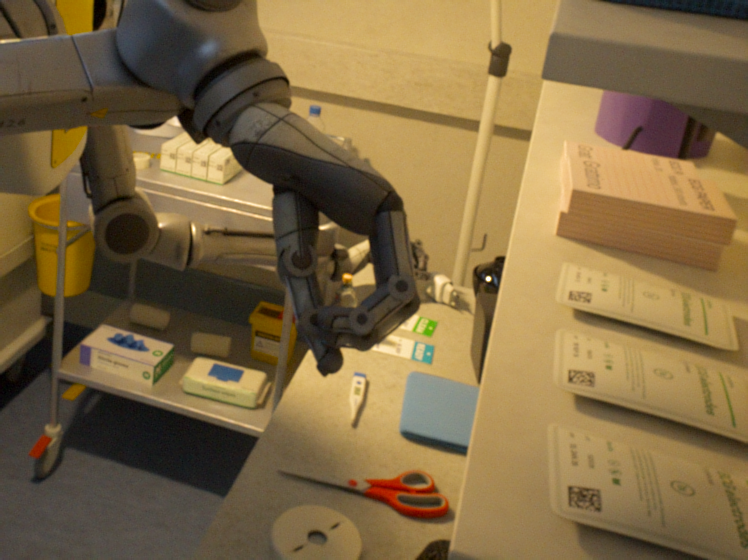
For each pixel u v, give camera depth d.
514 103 2.290
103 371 2.400
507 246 2.459
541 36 2.288
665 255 0.861
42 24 0.904
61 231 2.265
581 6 0.471
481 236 2.474
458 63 2.335
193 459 2.575
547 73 0.400
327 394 1.351
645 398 0.615
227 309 2.761
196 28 0.558
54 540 2.256
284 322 2.135
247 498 1.129
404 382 1.405
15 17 0.881
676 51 0.382
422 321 1.586
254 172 0.574
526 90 2.272
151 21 0.569
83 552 2.229
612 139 1.206
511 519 0.506
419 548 1.085
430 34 2.372
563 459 0.546
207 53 0.558
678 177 0.933
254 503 1.122
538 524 0.505
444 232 2.504
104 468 2.506
